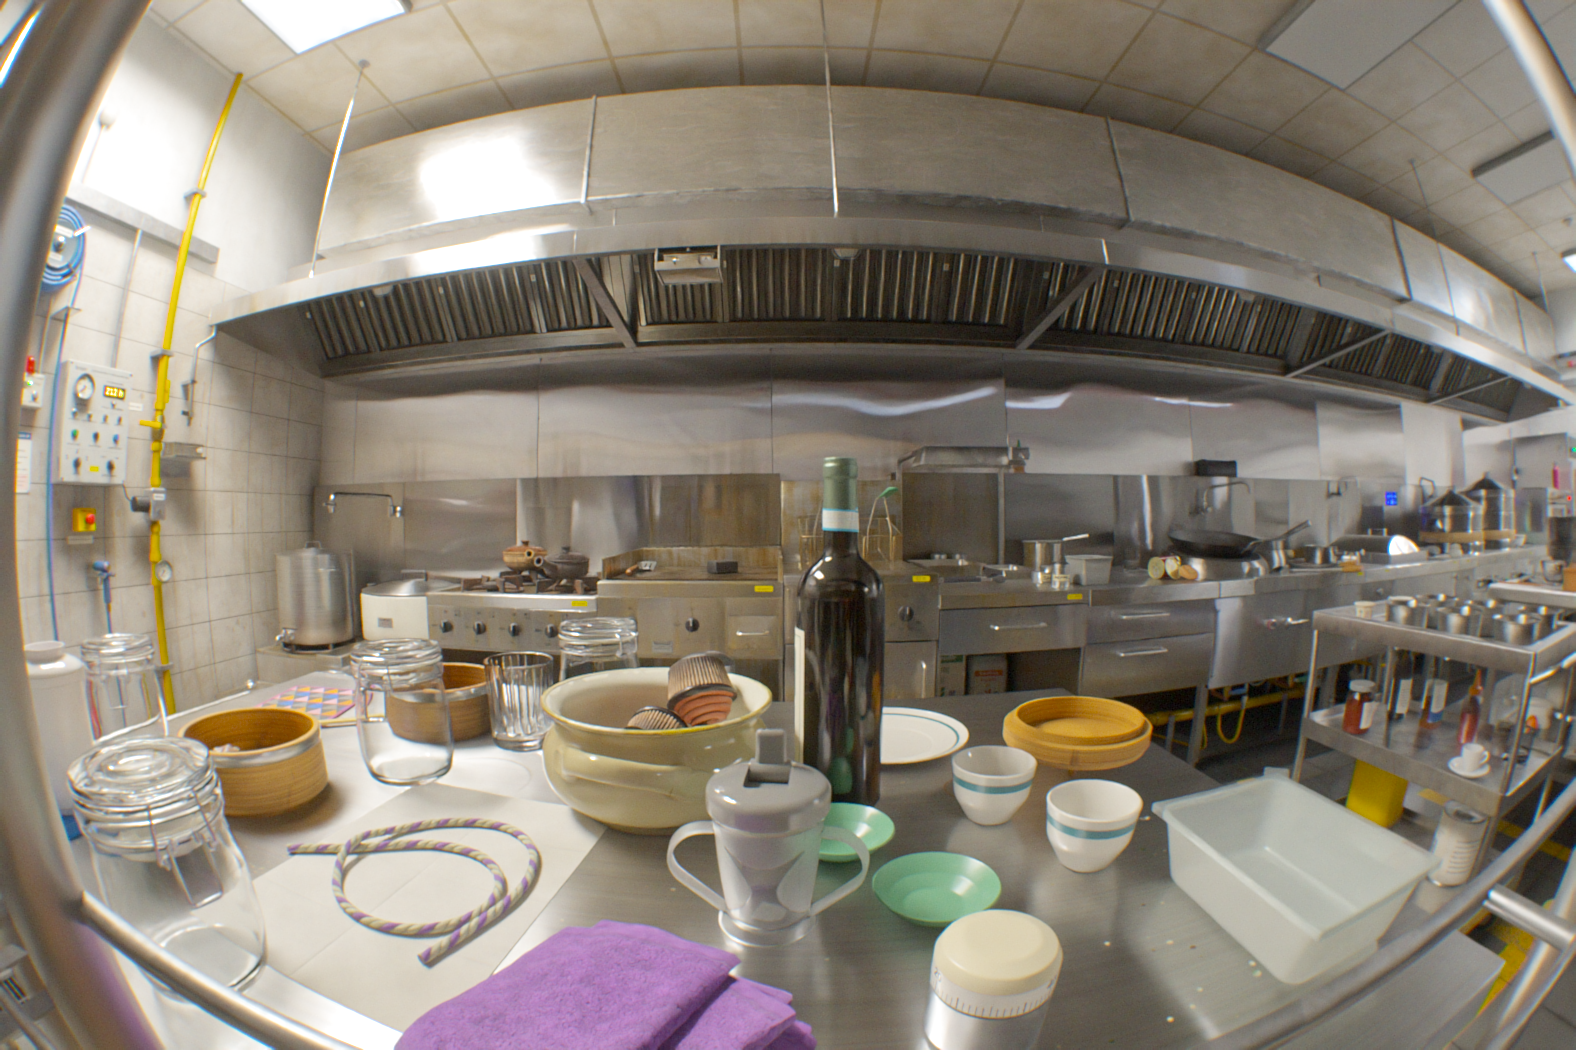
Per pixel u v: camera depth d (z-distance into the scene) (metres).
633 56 2.343
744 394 2.922
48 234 0.058
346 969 0.240
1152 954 0.252
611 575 2.108
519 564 2.444
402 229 2.372
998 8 1.906
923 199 2.352
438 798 0.489
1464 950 0.116
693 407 2.930
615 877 0.392
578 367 2.950
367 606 2.263
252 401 2.414
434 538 2.864
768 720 0.762
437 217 2.369
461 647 2.016
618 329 2.629
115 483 1.493
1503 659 0.534
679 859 0.422
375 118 2.459
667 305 2.732
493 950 0.290
